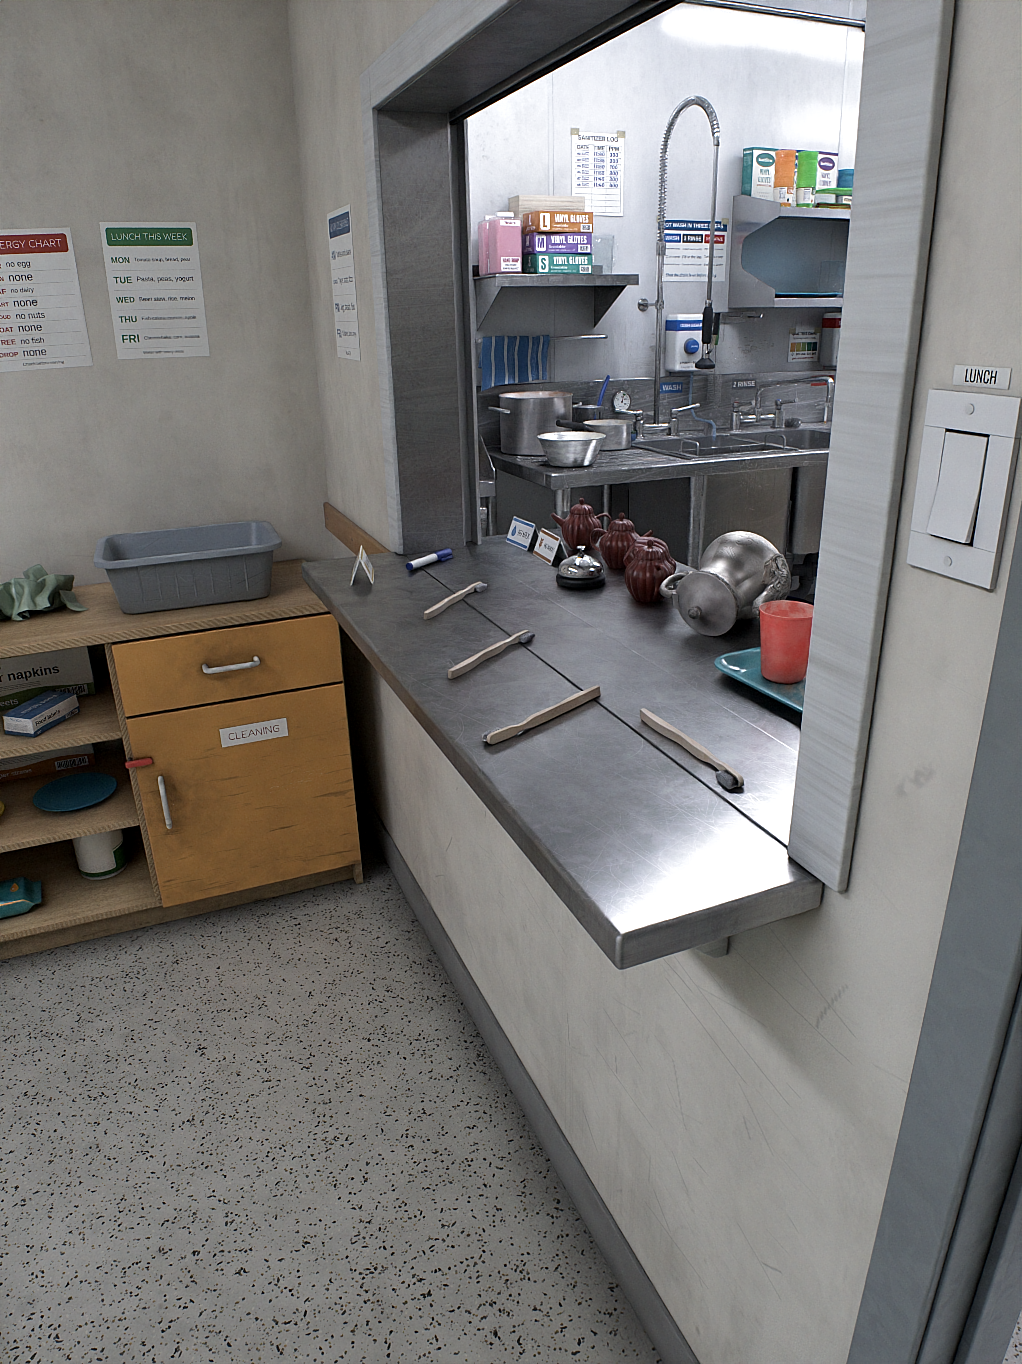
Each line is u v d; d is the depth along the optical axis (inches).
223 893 86.47
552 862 31.39
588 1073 53.28
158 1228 57.20
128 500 87.85
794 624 43.18
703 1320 44.21
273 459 91.85
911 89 21.22
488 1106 66.22
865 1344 31.21
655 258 129.05
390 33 55.38
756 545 51.67
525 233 114.39
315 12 70.42
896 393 23.40
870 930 28.56
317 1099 67.07
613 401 132.11
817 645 27.94
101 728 78.92
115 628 75.53
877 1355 30.64
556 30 43.38
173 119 78.48
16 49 72.37
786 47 125.68
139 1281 53.84
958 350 22.04
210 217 82.29
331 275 78.75
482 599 59.69
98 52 74.64
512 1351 49.85
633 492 129.50
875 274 23.33
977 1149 25.58
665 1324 47.81
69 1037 73.14
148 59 76.20
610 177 122.51
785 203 124.33
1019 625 21.25
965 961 24.44
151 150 78.66
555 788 35.99
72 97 75.05
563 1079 57.49
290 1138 63.80
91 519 87.12
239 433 89.74
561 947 53.99
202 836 83.69
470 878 69.40
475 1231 56.88
